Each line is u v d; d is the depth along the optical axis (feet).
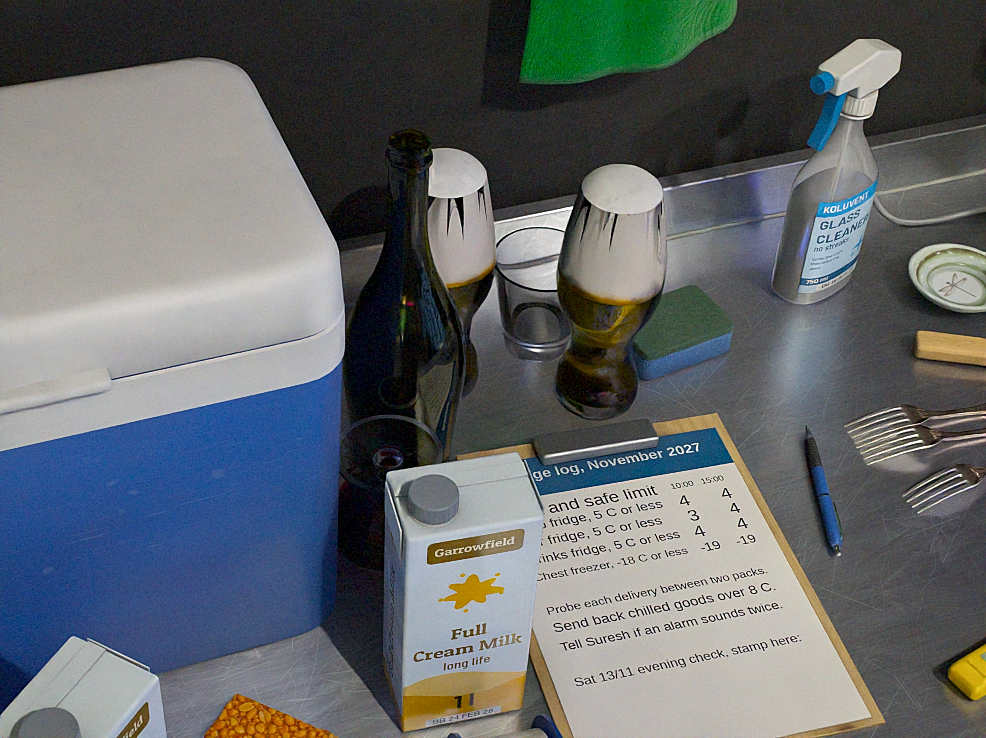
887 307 4.801
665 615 3.861
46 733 2.705
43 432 3.021
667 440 4.307
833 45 4.861
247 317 3.034
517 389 4.442
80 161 3.232
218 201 3.160
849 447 4.347
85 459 3.115
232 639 3.674
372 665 3.718
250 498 3.373
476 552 3.224
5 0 3.757
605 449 4.227
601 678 3.711
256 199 3.172
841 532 4.070
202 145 3.298
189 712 3.594
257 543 3.479
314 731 3.520
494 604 3.354
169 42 3.994
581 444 4.221
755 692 3.707
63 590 3.344
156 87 3.447
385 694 3.660
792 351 4.627
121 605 3.446
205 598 3.538
